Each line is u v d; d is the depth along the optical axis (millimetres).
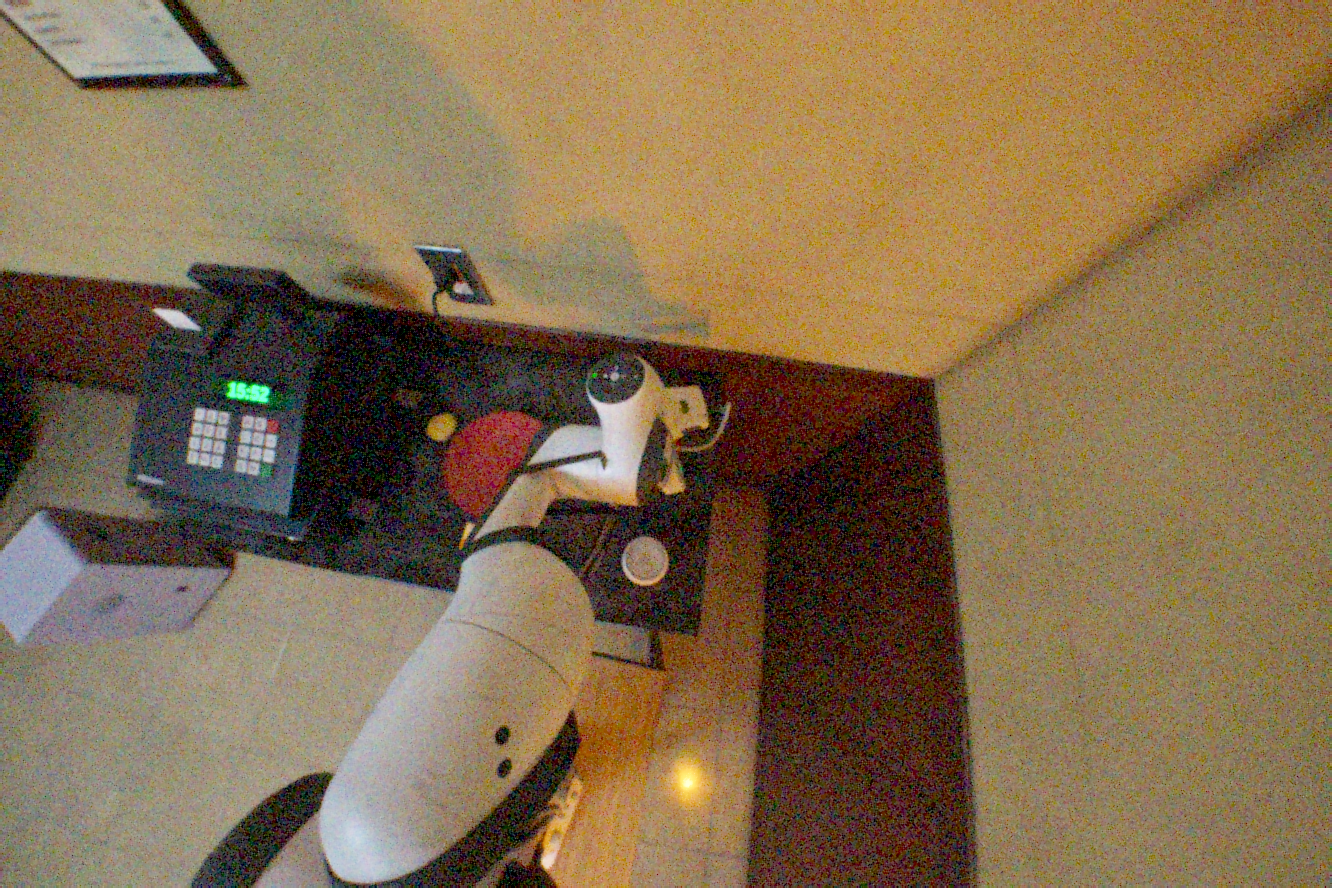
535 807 186
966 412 599
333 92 371
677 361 762
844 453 998
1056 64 268
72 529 1136
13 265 777
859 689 765
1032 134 315
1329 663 213
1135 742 316
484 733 180
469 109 374
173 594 1331
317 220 546
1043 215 379
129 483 568
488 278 620
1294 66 229
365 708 1344
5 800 1193
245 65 353
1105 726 343
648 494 425
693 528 676
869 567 803
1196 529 301
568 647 233
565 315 686
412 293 689
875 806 650
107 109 406
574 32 304
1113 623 354
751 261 507
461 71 342
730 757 1297
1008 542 490
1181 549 310
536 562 266
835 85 311
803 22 277
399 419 750
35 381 1833
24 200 568
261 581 1496
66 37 326
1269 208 271
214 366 566
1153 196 338
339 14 308
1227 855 239
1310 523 234
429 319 751
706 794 1259
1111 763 331
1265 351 269
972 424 583
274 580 1498
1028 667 434
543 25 302
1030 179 350
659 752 1303
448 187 465
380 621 1449
